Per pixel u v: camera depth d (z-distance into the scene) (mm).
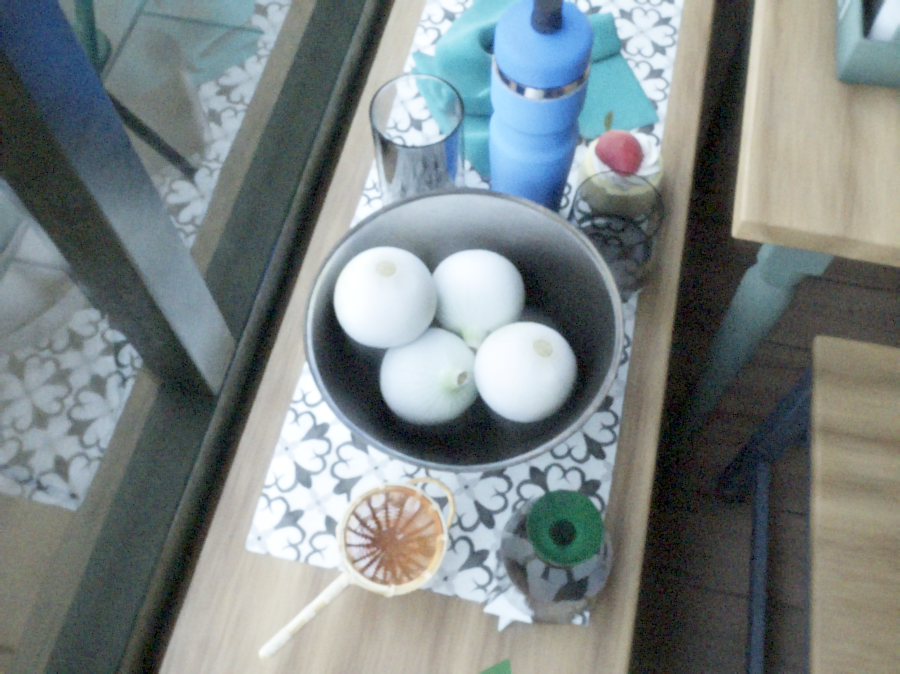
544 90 643
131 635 628
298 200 807
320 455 734
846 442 910
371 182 857
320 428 745
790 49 759
